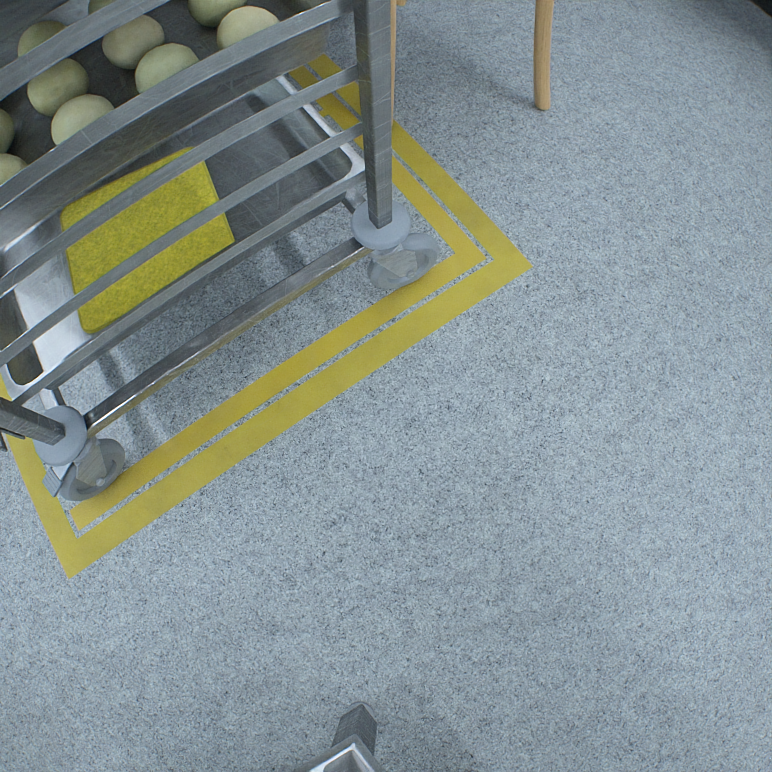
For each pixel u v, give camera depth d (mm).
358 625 767
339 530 806
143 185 434
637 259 931
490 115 1025
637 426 845
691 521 800
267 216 693
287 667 749
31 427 570
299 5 461
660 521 802
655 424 846
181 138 737
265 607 774
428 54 1080
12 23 259
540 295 910
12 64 266
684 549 788
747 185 986
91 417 668
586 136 1012
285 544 800
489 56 1079
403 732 721
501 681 741
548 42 892
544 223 950
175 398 865
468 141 1005
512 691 736
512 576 784
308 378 872
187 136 738
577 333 890
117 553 795
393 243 711
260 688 740
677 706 719
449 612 771
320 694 738
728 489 813
